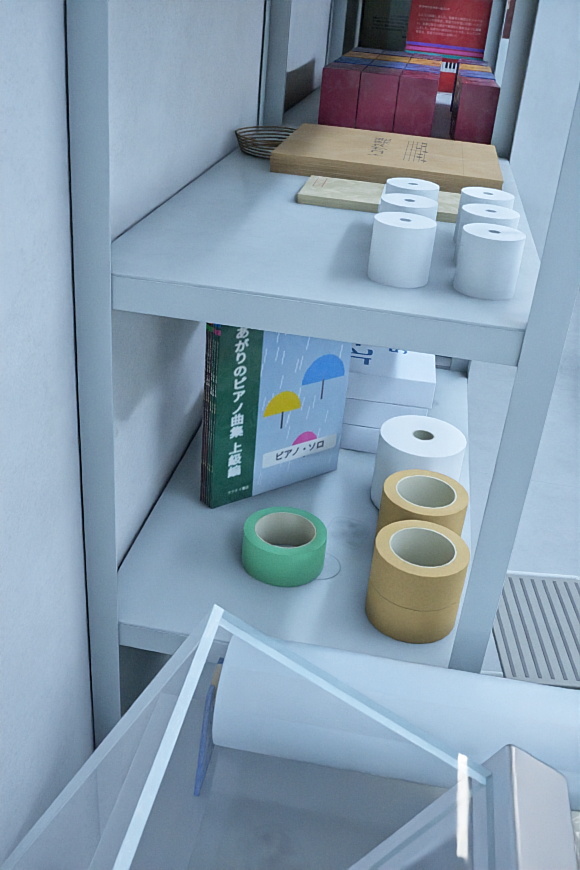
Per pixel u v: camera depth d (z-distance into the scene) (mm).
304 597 1058
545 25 4928
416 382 1320
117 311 939
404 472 1147
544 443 3494
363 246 932
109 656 1016
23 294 700
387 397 1339
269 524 1129
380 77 1537
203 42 1102
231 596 1048
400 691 822
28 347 726
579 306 5068
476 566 869
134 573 1070
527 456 802
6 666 781
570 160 674
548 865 282
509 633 1899
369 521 1216
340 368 1239
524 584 2058
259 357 1138
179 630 987
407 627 989
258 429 1195
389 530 1024
